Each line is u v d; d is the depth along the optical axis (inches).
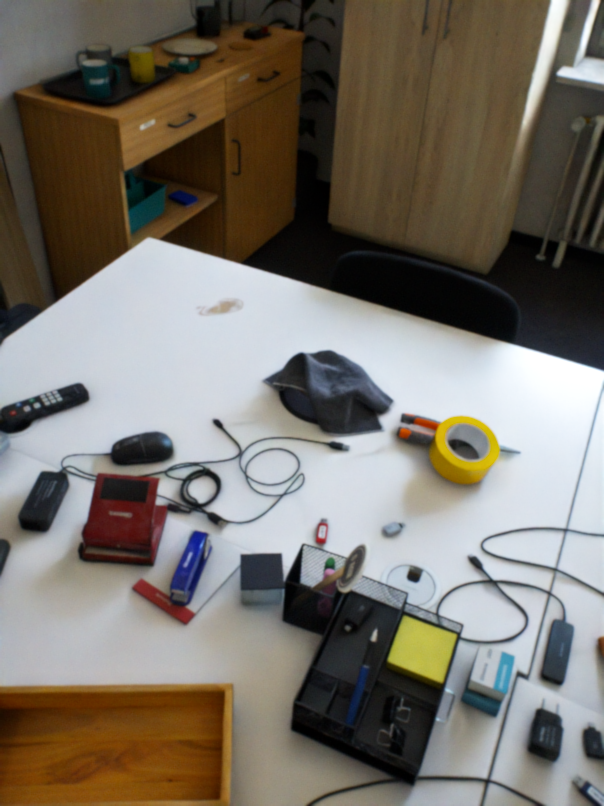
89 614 41.72
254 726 37.26
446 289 68.19
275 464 52.55
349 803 34.67
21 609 41.76
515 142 114.83
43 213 101.10
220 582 43.51
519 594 45.04
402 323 67.13
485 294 66.29
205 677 39.15
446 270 68.27
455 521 49.28
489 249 127.03
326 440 54.72
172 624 41.49
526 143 122.66
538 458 54.35
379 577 45.50
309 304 68.81
